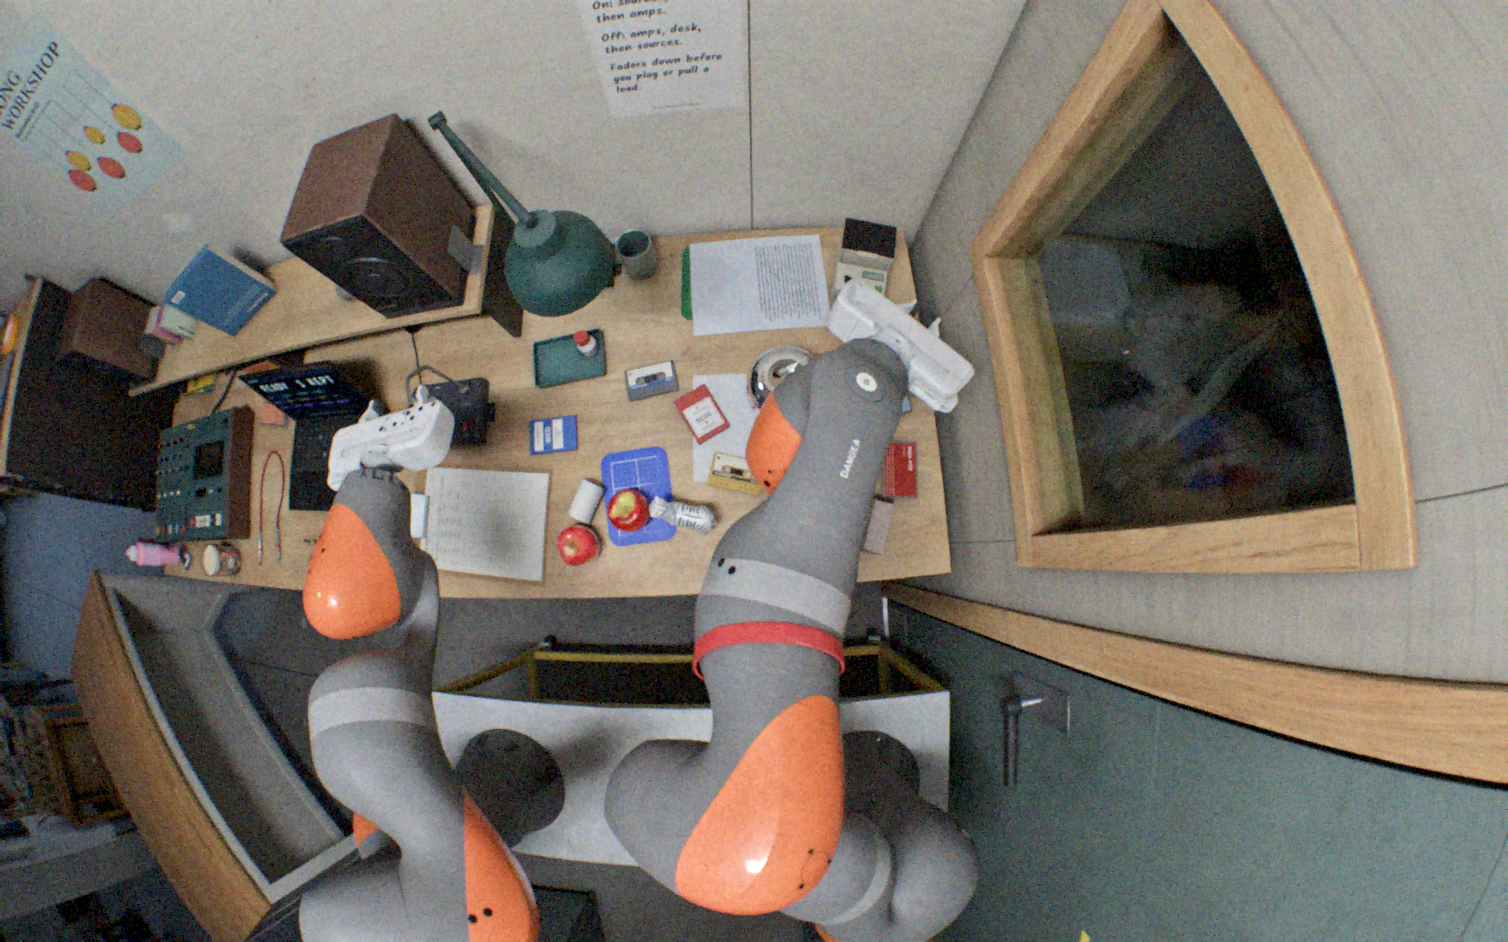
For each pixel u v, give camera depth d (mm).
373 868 280
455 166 777
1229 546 342
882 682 1470
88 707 691
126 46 215
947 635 1118
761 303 1072
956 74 673
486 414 1022
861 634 1690
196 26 282
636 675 1658
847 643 1685
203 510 897
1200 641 381
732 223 1086
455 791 368
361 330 849
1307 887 172
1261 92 227
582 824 900
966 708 992
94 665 728
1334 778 192
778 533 441
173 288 628
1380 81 123
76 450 642
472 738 920
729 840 303
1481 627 97
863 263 1017
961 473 1015
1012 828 732
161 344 839
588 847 890
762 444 532
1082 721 574
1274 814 240
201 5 258
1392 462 180
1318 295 231
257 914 639
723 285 1079
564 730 937
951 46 617
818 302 1076
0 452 349
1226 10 229
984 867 821
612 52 602
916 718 950
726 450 1021
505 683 1641
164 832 647
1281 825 228
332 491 977
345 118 586
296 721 1568
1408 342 165
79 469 652
